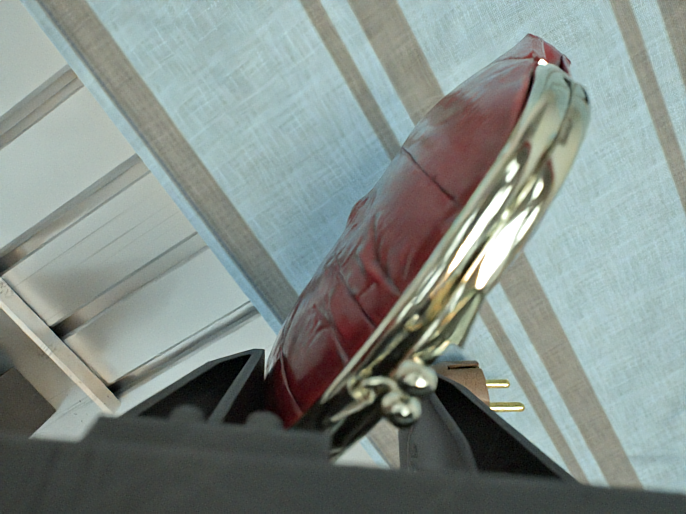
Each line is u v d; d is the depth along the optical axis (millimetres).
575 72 168
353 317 66
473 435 82
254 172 180
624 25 163
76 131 175
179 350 224
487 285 53
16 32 163
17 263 195
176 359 218
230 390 70
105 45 164
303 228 189
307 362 73
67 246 192
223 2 159
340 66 167
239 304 202
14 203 185
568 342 209
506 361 213
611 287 199
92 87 169
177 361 214
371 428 61
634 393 220
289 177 181
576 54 166
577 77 169
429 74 168
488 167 58
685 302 202
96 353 211
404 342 55
